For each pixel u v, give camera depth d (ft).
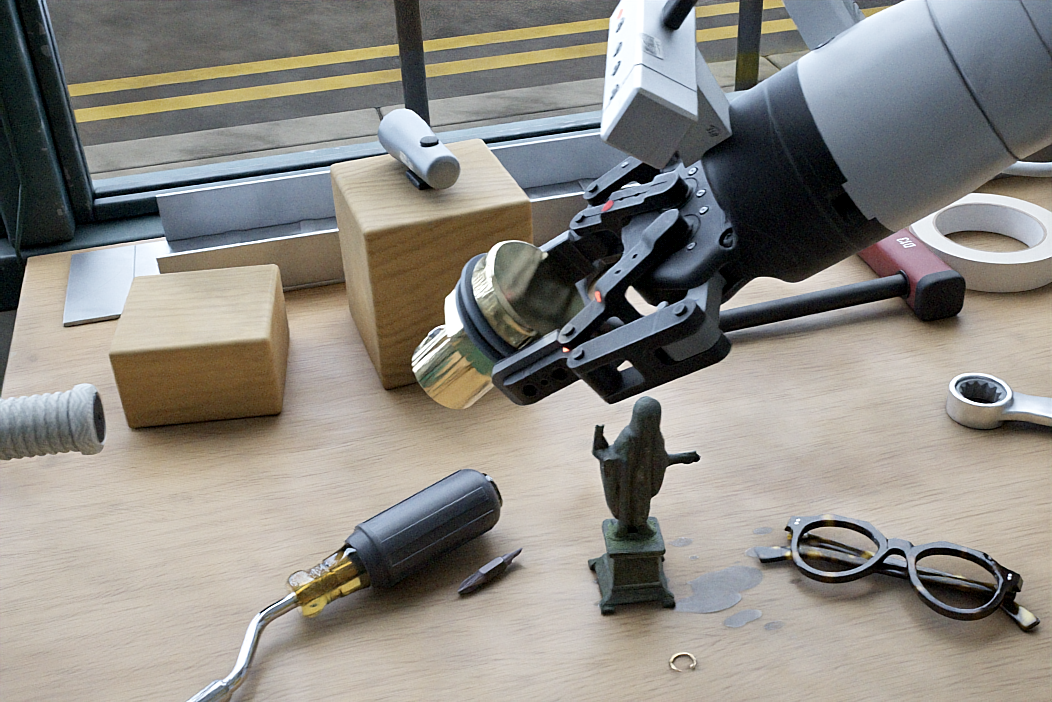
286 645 2.065
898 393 2.591
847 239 1.476
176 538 2.304
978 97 1.343
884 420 2.515
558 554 2.223
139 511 2.374
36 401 1.852
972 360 2.681
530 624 2.081
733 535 2.245
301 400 2.663
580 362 1.535
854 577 2.093
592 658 2.012
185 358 2.514
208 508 2.373
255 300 2.641
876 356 2.710
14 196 3.233
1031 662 1.966
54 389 2.740
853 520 2.182
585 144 3.436
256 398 2.585
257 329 2.542
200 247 3.250
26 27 3.113
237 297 2.656
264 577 2.205
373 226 2.479
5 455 1.844
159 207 3.229
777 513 2.290
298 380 2.728
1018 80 1.323
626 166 1.796
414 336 2.627
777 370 2.681
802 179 1.433
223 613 2.134
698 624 2.065
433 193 2.595
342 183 2.658
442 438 2.528
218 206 3.267
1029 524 2.236
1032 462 2.383
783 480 2.369
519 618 2.094
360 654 2.041
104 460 2.514
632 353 1.498
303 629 2.094
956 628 2.033
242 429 2.584
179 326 2.565
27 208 3.258
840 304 2.814
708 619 2.074
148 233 3.360
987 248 3.092
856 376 2.650
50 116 3.244
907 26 1.384
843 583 2.131
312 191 3.310
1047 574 2.128
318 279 3.062
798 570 2.137
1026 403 2.474
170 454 2.522
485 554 2.231
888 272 2.920
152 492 2.421
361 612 2.122
